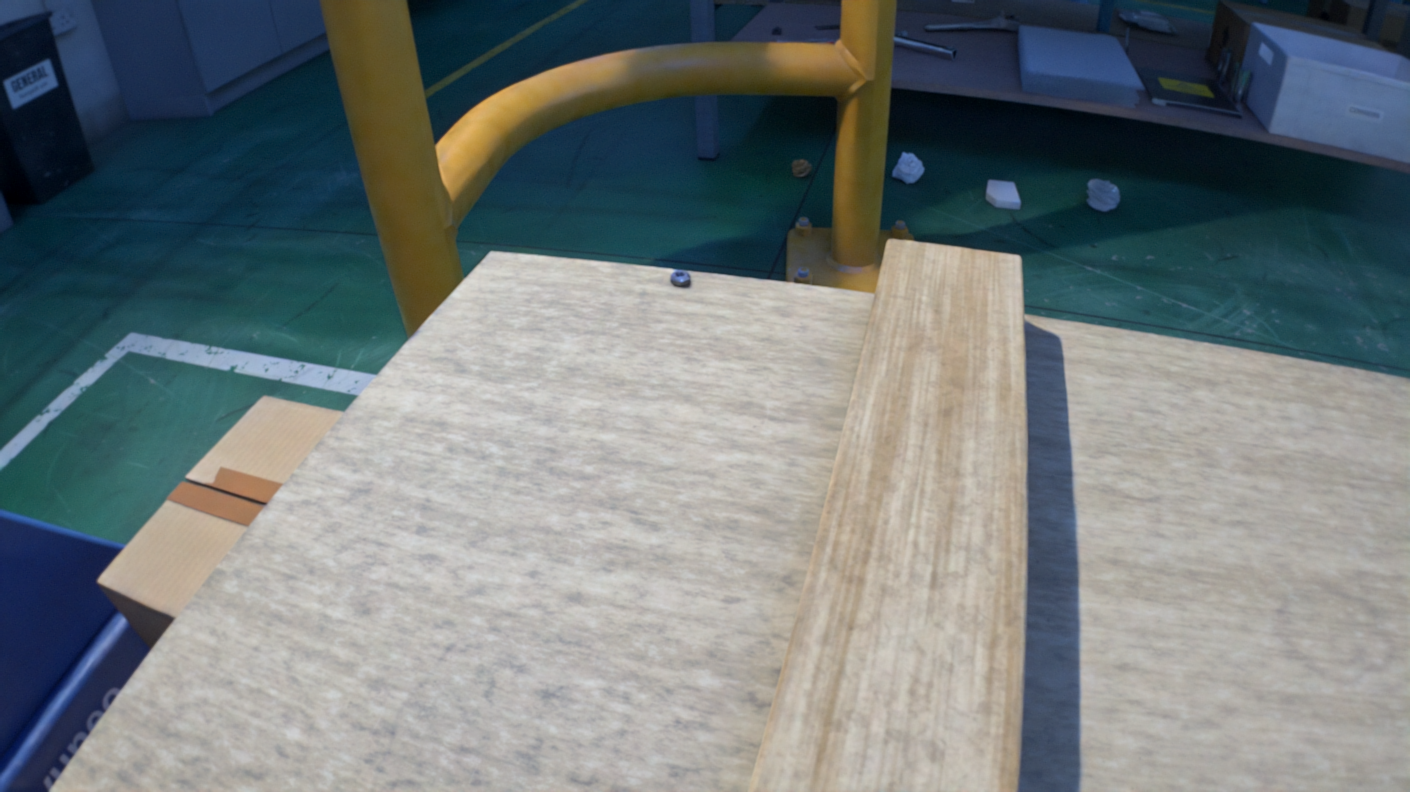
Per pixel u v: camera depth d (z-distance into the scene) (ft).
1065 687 0.708
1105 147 6.101
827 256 4.521
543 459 0.964
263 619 0.778
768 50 3.724
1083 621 0.764
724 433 0.993
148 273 5.015
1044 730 0.676
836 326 1.161
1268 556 0.808
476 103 7.171
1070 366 1.079
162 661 0.729
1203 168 5.851
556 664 0.747
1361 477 0.891
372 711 0.701
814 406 1.028
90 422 3.747
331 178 6.025
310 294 4.638
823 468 0.943
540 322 1.188
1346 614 0.738
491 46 8.770
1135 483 0.906
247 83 8.281
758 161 5.830
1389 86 4.298
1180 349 1.106
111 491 3.340
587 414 1.026
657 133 6.321
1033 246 4.828
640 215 5.211
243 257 5.080
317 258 4.990
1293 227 5.113
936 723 0.587
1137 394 1.030
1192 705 0.680
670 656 0.754
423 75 8.061
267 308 4.541
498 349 1.139
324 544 0.861
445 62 8.390
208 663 0.732
